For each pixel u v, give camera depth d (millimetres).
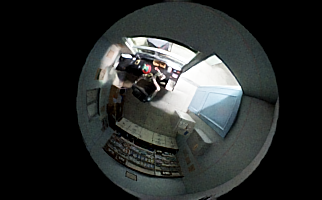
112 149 682
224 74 2940
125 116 2376
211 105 1594
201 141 1210
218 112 1283
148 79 1487
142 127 2642
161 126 2806
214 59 2004
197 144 1264
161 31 366
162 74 1499
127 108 2342
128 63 1229
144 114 2559
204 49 527
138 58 1265
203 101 1994
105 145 533
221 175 316
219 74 2869
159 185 482
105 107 1171
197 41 438
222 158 671
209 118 1486
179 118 1970
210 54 560
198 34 317
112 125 1428
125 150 1147
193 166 1142
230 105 1018
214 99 1560
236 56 291
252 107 525
